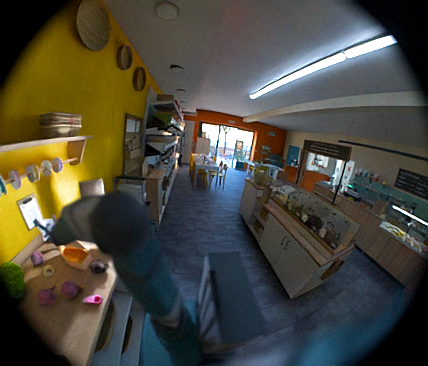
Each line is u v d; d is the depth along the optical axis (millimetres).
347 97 1480
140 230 149
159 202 2273
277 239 1529
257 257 1796
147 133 2382
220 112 6789
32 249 280
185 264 1545
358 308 667
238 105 4818
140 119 1946
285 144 7976
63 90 412
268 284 1325
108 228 121
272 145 7949
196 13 578
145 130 2221
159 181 1930
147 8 461
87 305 255
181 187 4054
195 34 869
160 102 2099
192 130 6940
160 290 182
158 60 1390
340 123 2887
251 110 5173
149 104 2071
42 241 361
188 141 7147
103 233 118
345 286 1045
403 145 1443
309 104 2549
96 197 185
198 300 425
